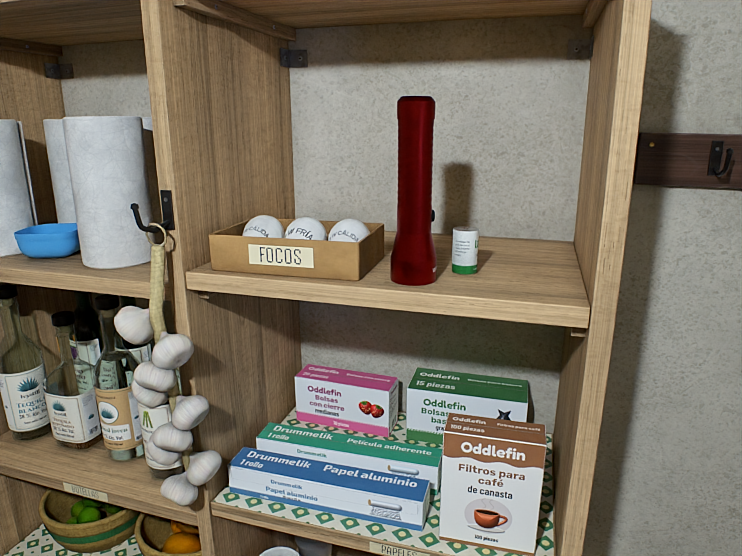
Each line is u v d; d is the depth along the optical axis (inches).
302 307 42.85
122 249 31.66
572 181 34.53
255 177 34.56
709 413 35.80
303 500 31.50
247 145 33.29
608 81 22.40
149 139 36.02
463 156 36.13
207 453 30.00
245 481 32.38
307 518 30.84
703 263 33.51
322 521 30.61
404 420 41.19
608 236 21.48
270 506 31.81
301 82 38.03
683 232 33.38
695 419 36.18
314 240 26.43
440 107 35.72
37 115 42.00
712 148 30.99
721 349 34.52
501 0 28.28
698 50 30.58
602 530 40.38
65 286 30.97
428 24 34.55
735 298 33.48
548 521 30.48
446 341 40.02
